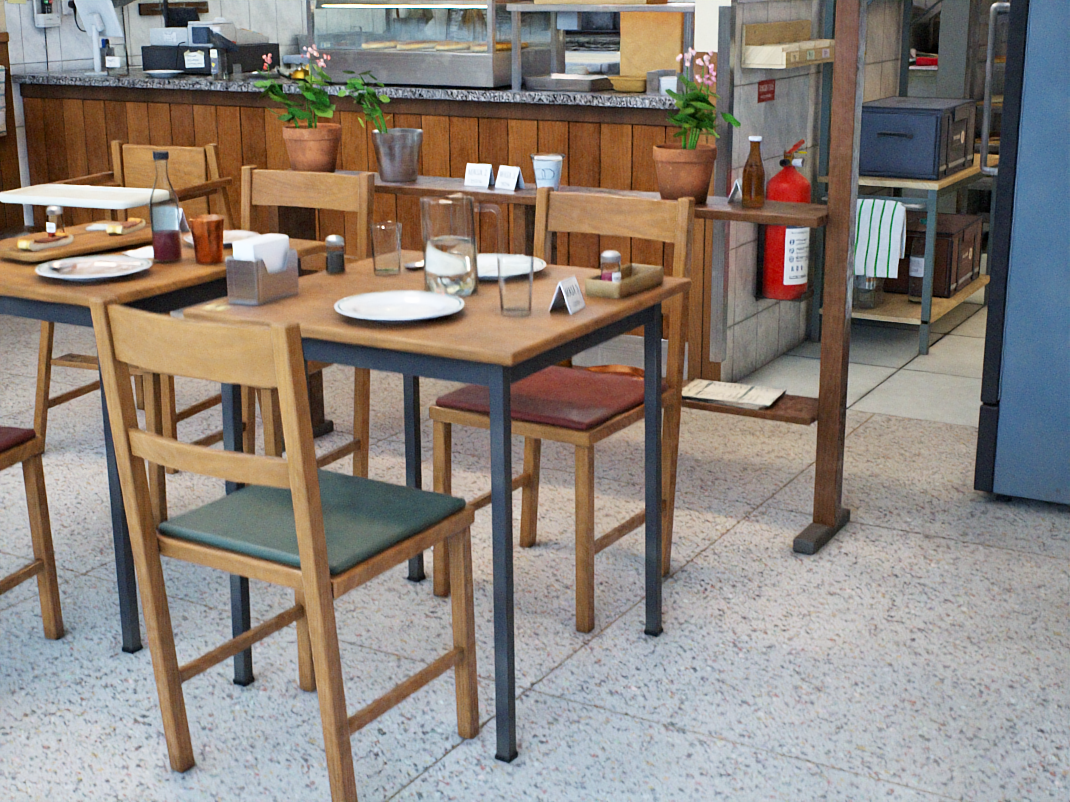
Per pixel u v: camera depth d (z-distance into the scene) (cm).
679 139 492.1
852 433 452.9
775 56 471.5
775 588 339.2
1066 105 358.7
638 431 456.2
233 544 242.3
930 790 254.7
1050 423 378.9
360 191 376.7
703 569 350.4
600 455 433.7
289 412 217.6
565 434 307.2
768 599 333.3
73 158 632.2
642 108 494.9
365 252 378.7
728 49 468.7
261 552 239.4
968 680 294.3
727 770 261.8
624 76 518.3
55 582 312.5
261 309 272.4
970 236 591.6
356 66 545.2
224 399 279.0
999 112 715.5
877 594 335.5
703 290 493.3
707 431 455.8
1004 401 383.5
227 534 245.3
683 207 329.9
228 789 256.6
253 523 250.2
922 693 289.2
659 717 280.7
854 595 335.1
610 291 278.8
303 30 794.9
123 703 287.2
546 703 286.4
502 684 261.3
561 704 286.0
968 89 726.1
